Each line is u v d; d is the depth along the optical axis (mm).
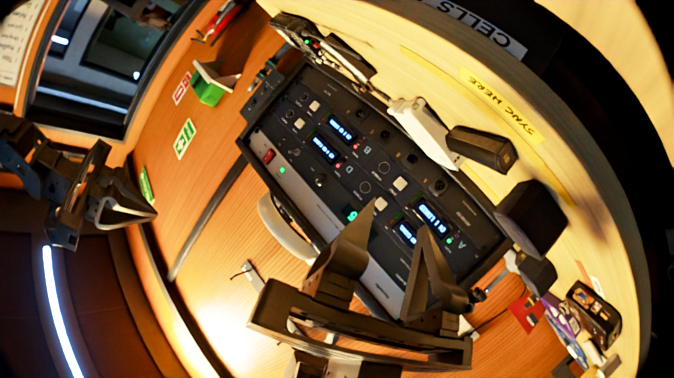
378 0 122
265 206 397
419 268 164
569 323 160
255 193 883
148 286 1316
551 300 227
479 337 505
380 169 358
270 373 805
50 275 660
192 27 1206
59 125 821
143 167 1388
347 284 110
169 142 1237
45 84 925
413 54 147
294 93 443
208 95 938
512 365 425
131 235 1483
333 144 399
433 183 324
